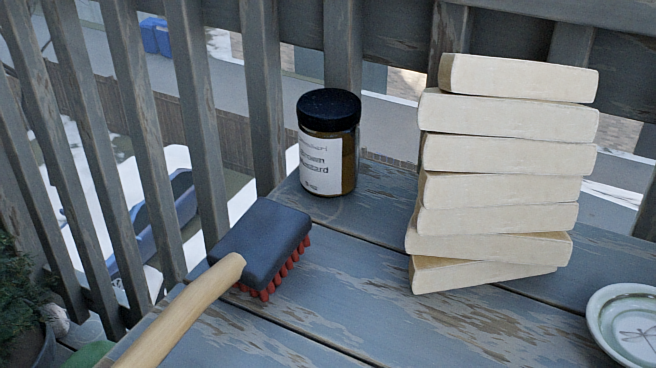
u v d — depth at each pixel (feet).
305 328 1.643
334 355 1.569
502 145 1.524
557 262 1.684
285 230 1.730
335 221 2.009
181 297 1.508
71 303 4.751
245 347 1.592
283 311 1.692
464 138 1.510
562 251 1.664
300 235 1.742
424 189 1.527
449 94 1.487
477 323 1.652
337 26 2.225
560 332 1.625
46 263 4.991
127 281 4.096
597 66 1.970
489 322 1.655
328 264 1.843
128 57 2.888
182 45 2.662
